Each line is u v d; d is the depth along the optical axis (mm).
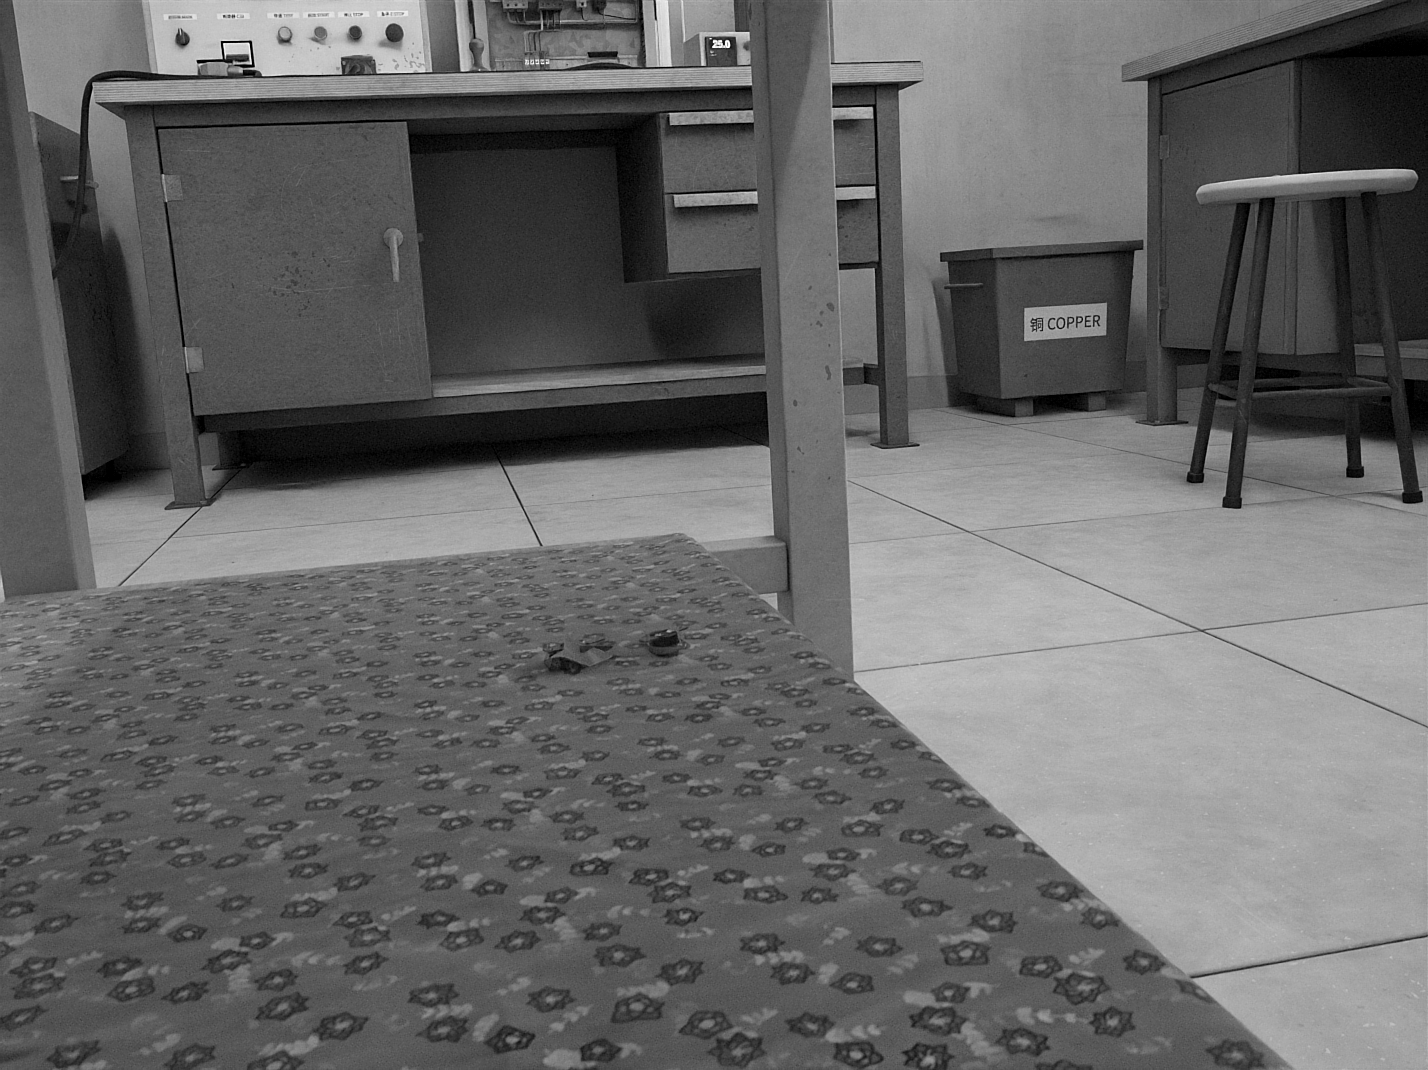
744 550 1053
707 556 913
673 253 2753
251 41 2939
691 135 2721
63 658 752
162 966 391
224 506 2613
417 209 3324
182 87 2466
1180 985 347
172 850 475
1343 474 2250
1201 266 2829
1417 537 1737
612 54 3198
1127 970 356
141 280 3217
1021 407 3358
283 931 408
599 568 912
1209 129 2755
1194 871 831
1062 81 3624
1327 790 944
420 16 3007
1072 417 3292
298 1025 354
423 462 3130
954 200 3615
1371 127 2530
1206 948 738
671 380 2934
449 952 389
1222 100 2703
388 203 2619
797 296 1023
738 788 502
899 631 1425
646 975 370
